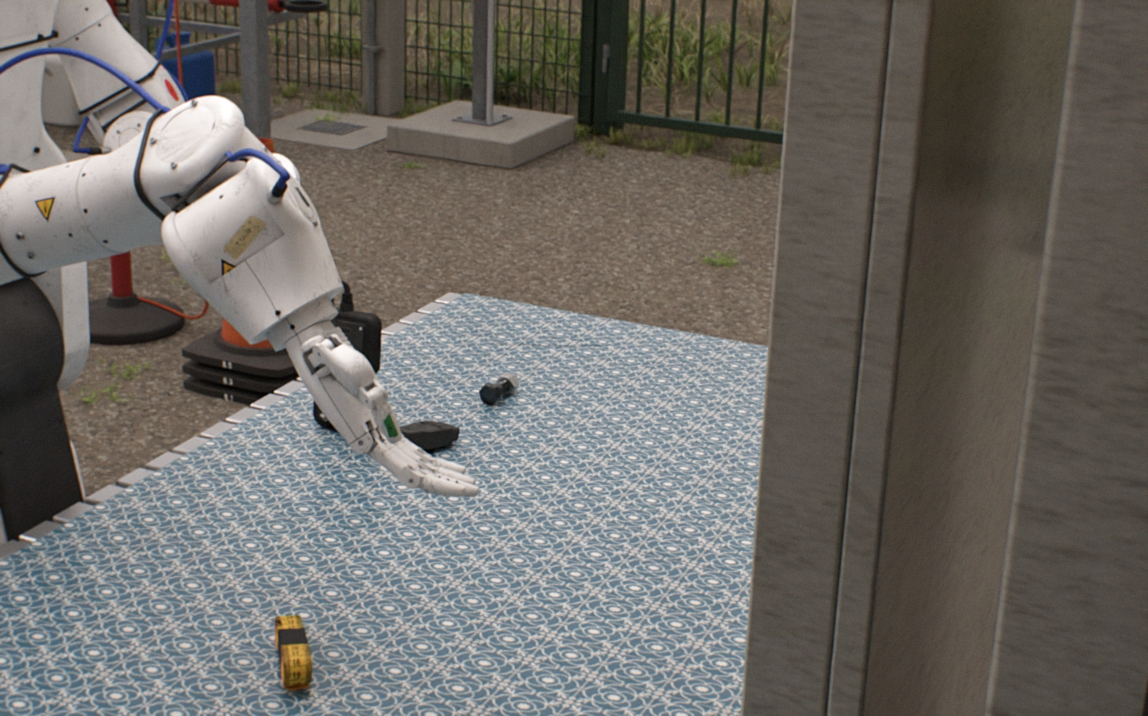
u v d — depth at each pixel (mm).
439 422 1863
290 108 6893
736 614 1522
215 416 3931
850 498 902
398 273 4950
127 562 1578
